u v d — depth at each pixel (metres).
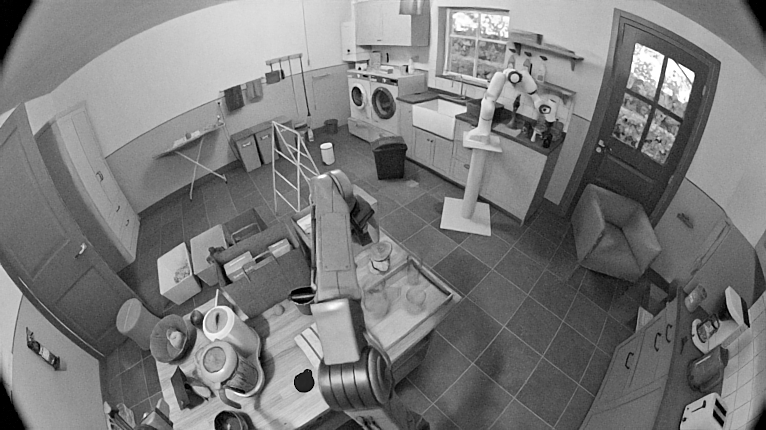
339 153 3.808
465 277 2.077
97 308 1.094
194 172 3.033
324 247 0.379
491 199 2.663
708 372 0.302
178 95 2.453
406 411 0.405
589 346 1.461
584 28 1.404
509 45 2.110
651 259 1.321
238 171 3.583
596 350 1.420
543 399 1.244
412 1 1.679
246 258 0.899
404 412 0.393
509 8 1.840
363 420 0.313
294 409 0.648
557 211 2.622
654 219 1.620
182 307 1.783
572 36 1.547
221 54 2.578
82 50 0.706
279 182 3.258
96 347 1.070
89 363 0.869
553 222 2.553
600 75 1.547
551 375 1.363
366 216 0.579
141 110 2.131
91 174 1.511
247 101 3.268
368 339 0.324
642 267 1.420
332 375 0.284
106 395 0.853
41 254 0.546
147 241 2.417
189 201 3.044
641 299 1.656
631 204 1.691
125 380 1.092
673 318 0.749
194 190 3.261
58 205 0.667
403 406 0.402
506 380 1.398
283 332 0.864
